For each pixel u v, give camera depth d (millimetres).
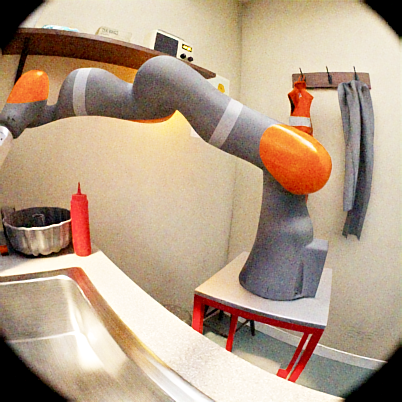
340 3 816
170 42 860
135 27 846
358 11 750
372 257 920
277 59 1242
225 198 1514
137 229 1070
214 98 507
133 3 789
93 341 381
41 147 687
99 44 615
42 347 331
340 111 940
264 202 647
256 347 1247
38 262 461
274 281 556
